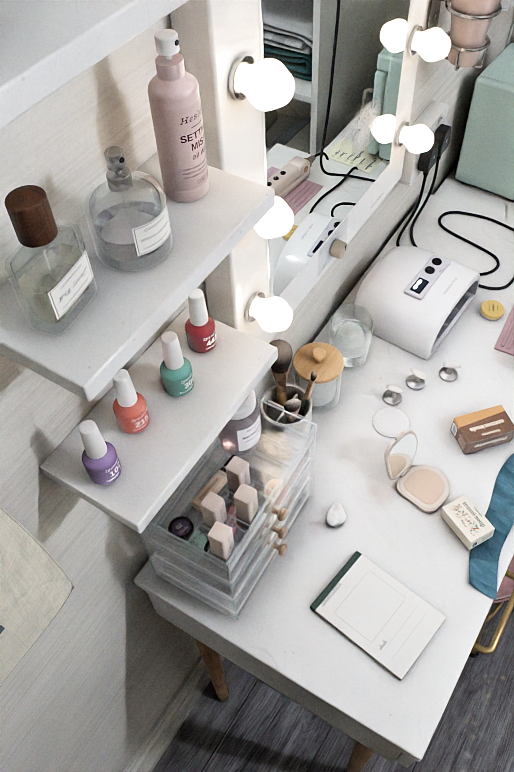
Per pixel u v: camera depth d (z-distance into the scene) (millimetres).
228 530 761
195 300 707
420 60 1147
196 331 737
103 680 1070
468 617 923
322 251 989
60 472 677
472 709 1540
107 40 356
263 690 1584
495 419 1072
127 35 367
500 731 1509
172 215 579
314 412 1136
